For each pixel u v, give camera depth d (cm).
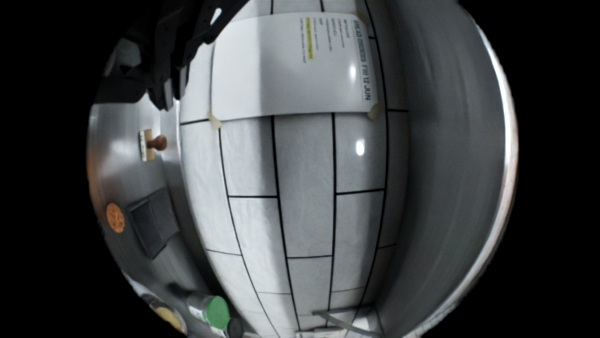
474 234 11.4
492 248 45.7
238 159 33.4
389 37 29.4
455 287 10.2
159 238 24.1
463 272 10.3
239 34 28.8
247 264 37.3
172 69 8.5
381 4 27.7
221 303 30.6
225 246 36.5
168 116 30.0
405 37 25.0
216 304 28.0
